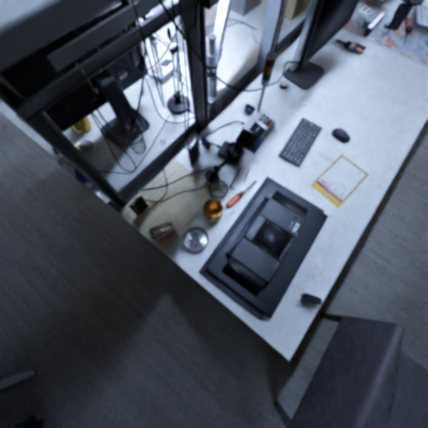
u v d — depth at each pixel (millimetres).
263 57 1250
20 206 1840
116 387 1407
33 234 1756
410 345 1516
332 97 1216
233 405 1383
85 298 1593
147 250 1724
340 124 1149
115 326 1531
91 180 726
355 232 939
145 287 1625
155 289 1621
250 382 1427
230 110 1172
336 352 1132
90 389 1401
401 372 1048
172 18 551
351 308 1595
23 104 449
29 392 1391
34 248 1716
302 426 1018
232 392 1406
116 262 1687
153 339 1506
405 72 1296
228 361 1466
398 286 1654
